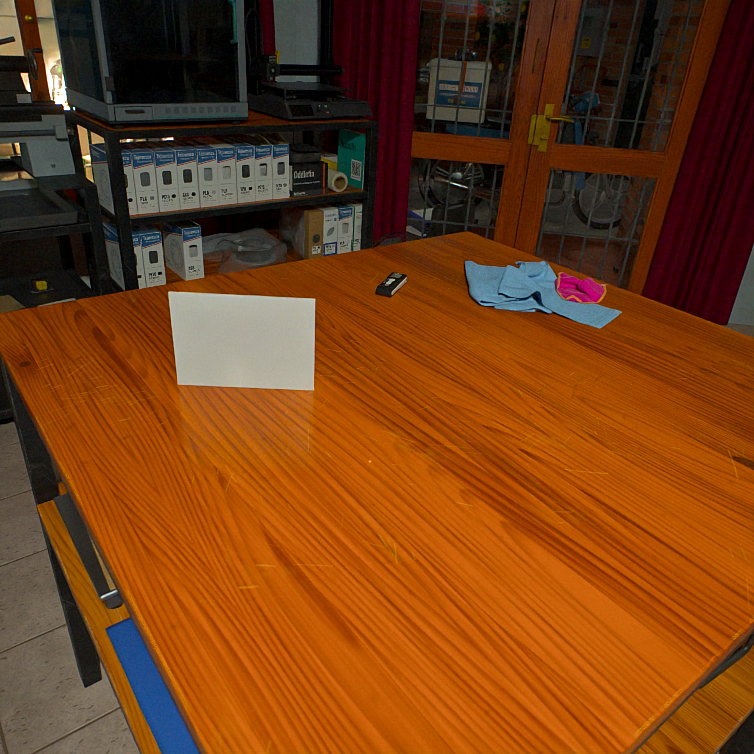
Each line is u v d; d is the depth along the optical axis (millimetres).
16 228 1993
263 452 761
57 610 1642
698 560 644
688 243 3224
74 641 1383
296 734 463
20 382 868
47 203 2274
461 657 528
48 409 815
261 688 493
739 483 762
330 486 713
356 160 2767
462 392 915
